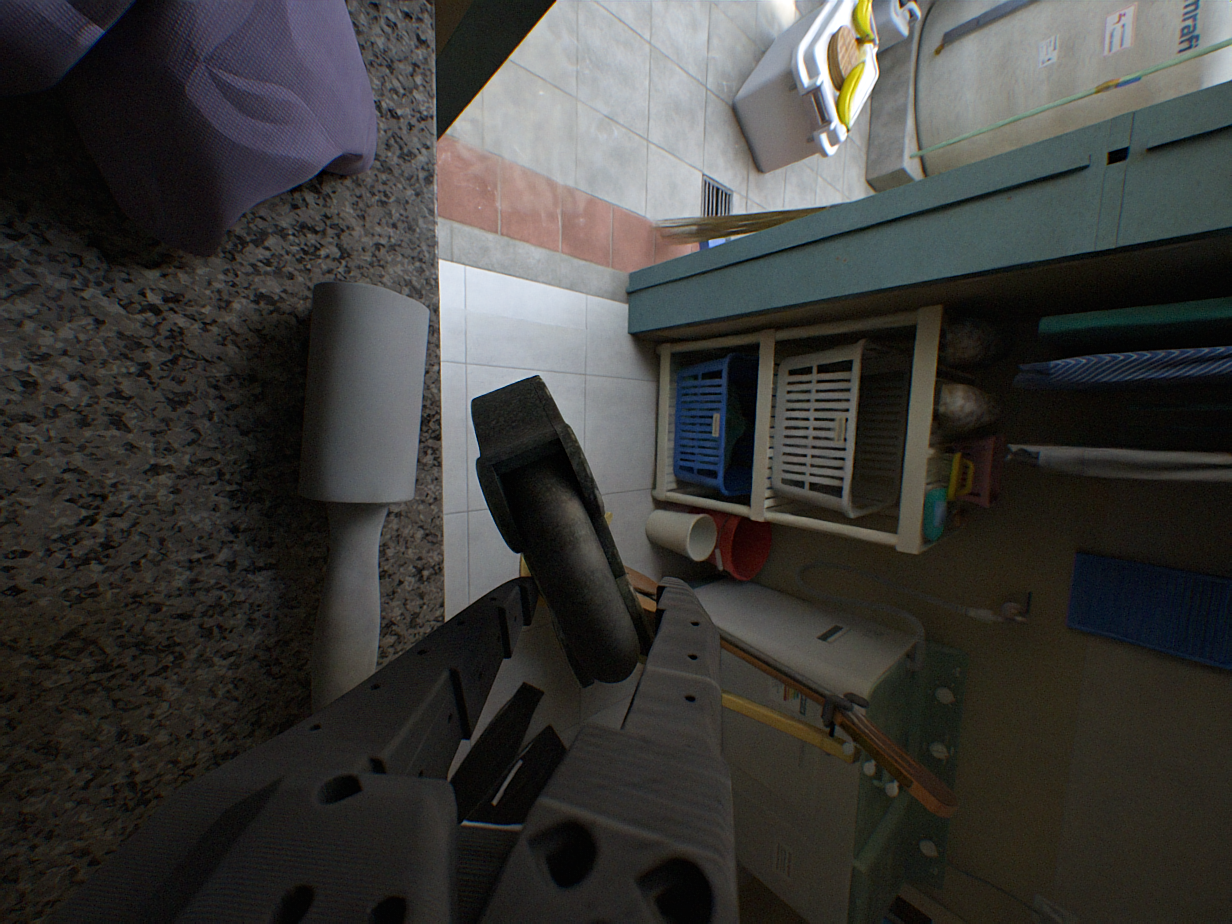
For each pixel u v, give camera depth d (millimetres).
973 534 1346
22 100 171
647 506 1720
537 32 1253
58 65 142
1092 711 1178
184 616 215
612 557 115
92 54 147
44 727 189
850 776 1181
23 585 182
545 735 1483
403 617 281
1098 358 804
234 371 218
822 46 1578
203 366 211
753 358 1560
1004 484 1286
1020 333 1244
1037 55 2130
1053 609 1224
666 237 1583
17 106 170
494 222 1226
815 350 1509
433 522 287
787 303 1133
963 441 1214
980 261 847
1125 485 1115
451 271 1164
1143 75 1903
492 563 1319
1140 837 1127
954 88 2360
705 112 1723
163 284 200
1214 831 1041
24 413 178
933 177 894
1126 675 1130
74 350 185
